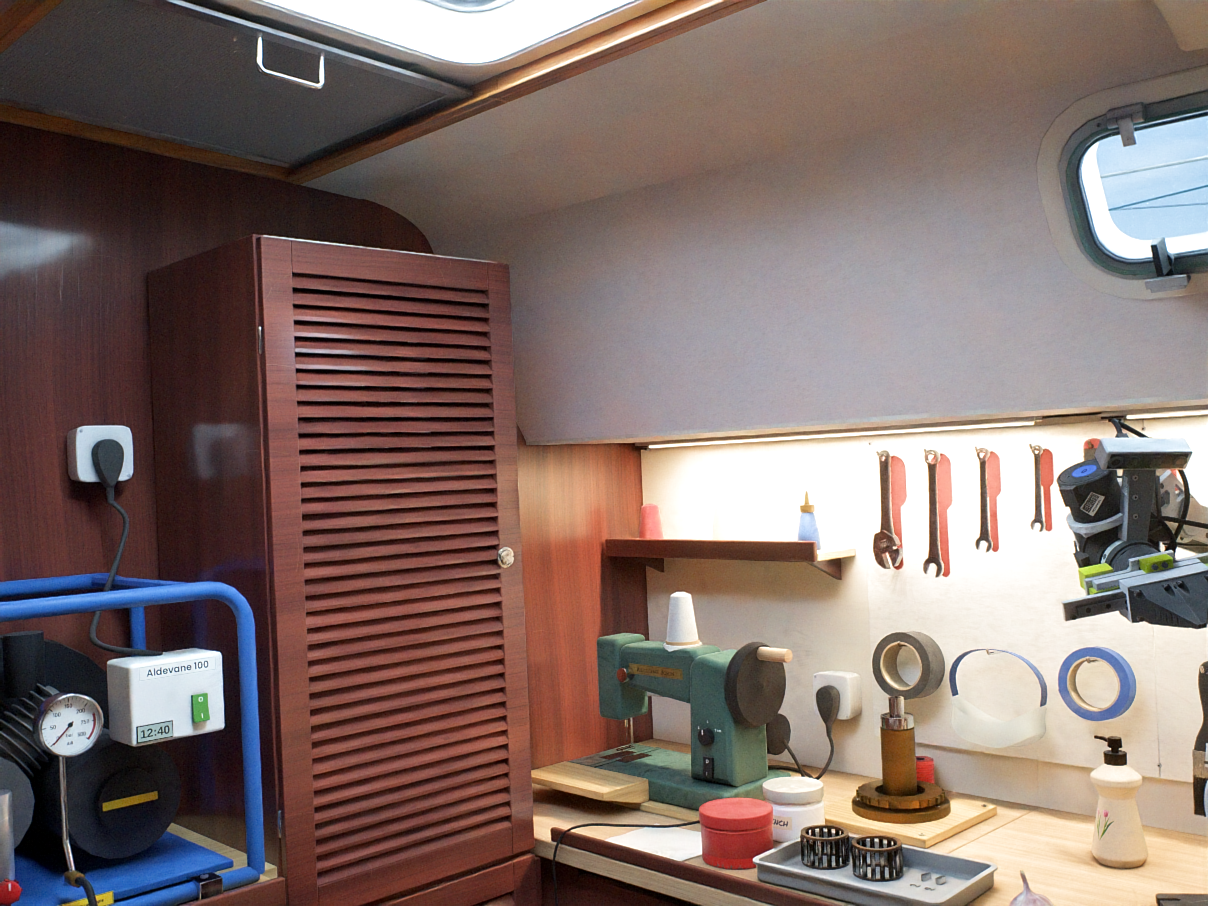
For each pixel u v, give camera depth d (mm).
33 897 1410
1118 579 1198
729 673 1940
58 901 1393
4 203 1689
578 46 1413
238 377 1625
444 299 1787
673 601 2088
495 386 1848
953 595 2034
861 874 1645
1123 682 1781
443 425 1781
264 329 1578
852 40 1405
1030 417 1805
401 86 1528
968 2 1301
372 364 1698
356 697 1655
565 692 2401
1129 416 1701
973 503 2003
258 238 1582
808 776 2187
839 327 1777
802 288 1778
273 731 1581
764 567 2342
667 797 2012
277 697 1576
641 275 1948
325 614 1634
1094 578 1214
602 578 2486
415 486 1740
